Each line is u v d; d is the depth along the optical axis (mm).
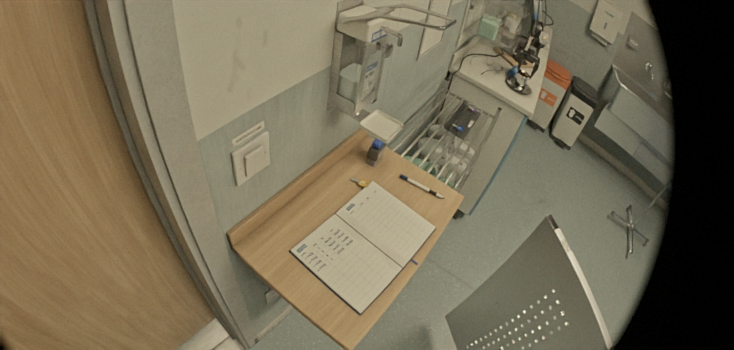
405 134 1397
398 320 1436
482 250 1727
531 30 1303
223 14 412
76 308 538
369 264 690
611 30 1777
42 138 363
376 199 823
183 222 553
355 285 652
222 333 1259
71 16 324
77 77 375
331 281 658
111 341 684
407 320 1434
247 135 581
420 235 746
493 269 1626
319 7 554
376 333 1388
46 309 462
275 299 1200
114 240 568
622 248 1605
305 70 620
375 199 823
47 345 483
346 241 732
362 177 886
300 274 675
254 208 730
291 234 748
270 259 697
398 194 848
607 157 2348
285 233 749
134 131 437
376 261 696
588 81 2264
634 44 1653
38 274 426
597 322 480
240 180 620
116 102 423
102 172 484
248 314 1029
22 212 368
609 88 1935
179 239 650
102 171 483
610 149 2299
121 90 385
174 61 378
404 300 1517
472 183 1677
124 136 464
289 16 511
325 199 828
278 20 497
